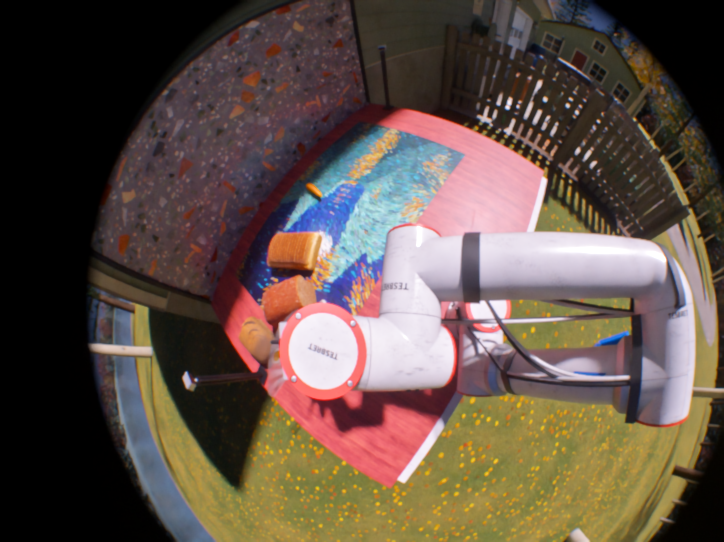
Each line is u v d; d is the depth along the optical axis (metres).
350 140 0.824
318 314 0.153
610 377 0.148
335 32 0.308
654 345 0.102
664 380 0.074
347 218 0.716
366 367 0.171
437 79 1.409
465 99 1.690
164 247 0.279
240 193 0.591
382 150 0.796
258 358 0.542
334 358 0.152
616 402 0.141
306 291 0.589
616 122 0.642
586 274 0.148
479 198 0.736
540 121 1.381
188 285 0.479
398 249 0.221
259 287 0.664
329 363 0.150
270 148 0.600
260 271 0.679
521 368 0.312
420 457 0.552
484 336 0.423
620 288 0.136
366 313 0.646
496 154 0.801
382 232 0.700
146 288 0.257
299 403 0.581
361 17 0.333
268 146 0.582
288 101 0.491
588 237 0.151
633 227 1.364
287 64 0.313
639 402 0.105
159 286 0.288
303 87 0.491
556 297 0.180
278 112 0.493
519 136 1.799
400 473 0.535
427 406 0.587
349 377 0.155
